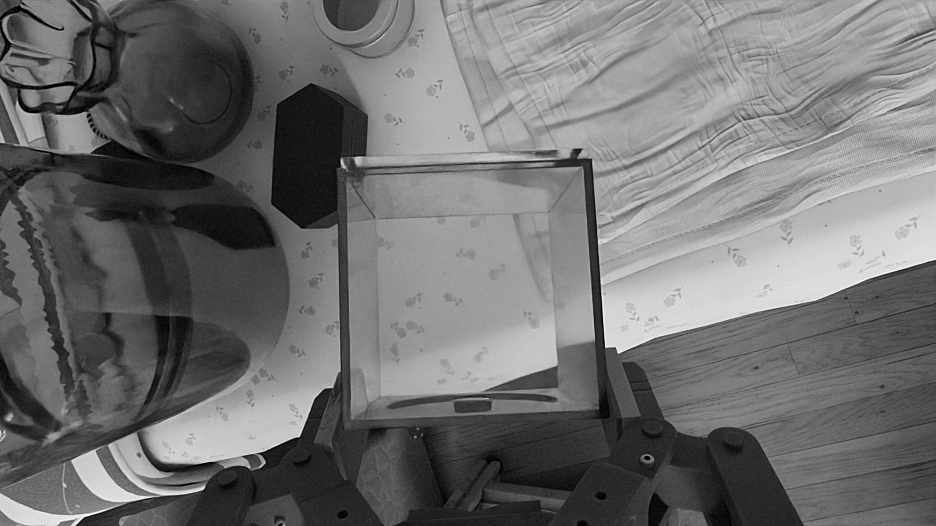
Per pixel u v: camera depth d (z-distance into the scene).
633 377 0.187
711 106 0.443
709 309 0.474
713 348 1.016
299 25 0.547
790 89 0.426
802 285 0.454
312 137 0.499
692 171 0.449
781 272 0.445
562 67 0.473
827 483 0.975
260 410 0.586
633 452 0.152
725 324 1.008
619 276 0.471
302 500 0.151
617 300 0.477
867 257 0.430
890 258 0.436
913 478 0.938
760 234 0.441
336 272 0.548
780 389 0.989
